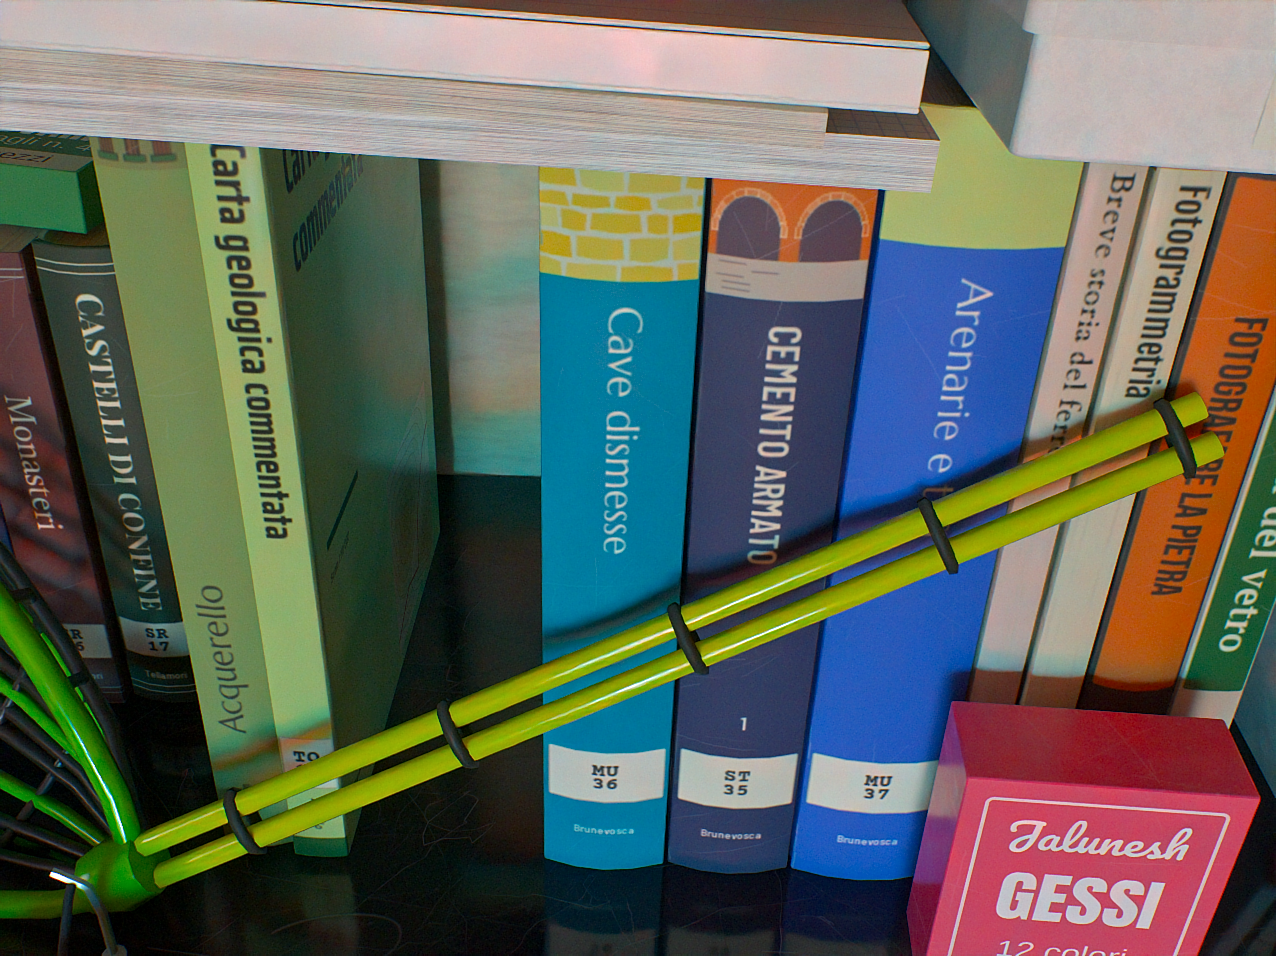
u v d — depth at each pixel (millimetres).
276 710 434
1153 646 410
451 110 260
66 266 434
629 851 465
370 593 489
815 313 352
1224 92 276
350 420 444
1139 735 394
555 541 396
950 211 335
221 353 363
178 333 363
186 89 262
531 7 255
